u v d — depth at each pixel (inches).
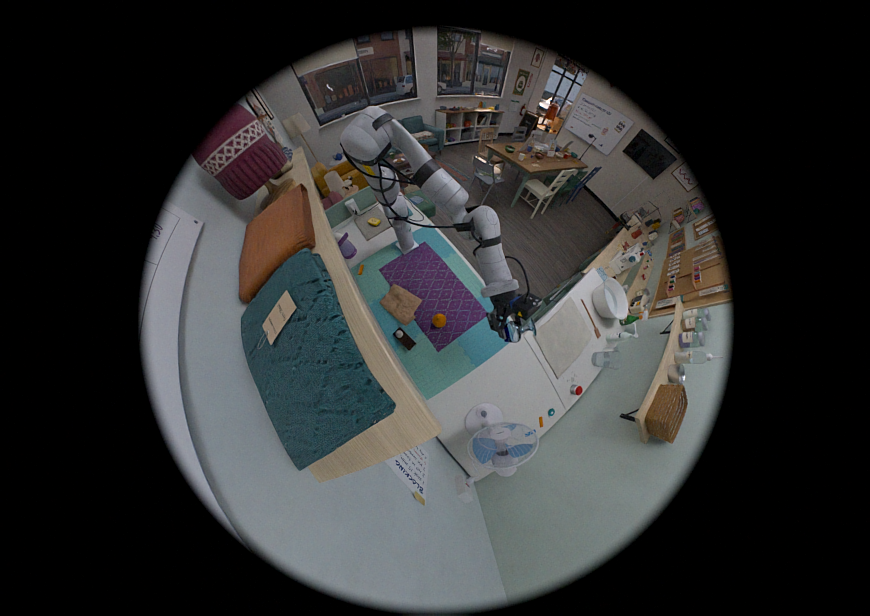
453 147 100.90
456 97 63.26
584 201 88.52
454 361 28.84
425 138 78.20
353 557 2.87
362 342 6.95
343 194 58.06
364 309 7.41
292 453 4.44
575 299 31.96
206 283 4.33
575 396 27.22
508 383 28.50
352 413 5.29
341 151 73.36
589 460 13.94
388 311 30.41
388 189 13.44
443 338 29.59
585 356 29.05
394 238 35.29
